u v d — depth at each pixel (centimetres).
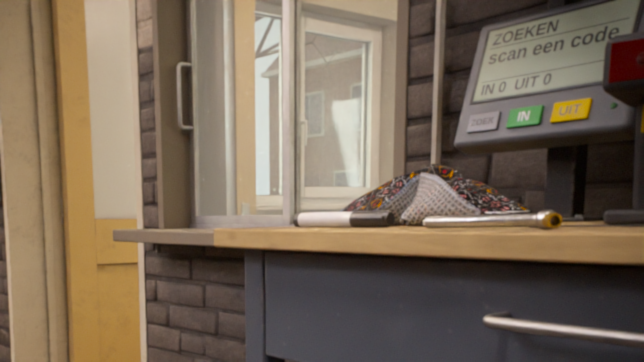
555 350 60.5
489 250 60.8
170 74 191.1
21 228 276.1
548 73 96.1
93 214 287.7
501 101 100.5
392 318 73.1
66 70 276.9
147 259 201.3
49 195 280.1
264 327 88.9
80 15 278.6
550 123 94.4
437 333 69.2
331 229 77.0
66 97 277.6
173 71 191.5
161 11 188.1
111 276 296.0
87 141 283.9
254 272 89.1
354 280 76.6
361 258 75.7
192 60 191.8
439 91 123.1
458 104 122.5
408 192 88.9
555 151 100.9
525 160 114.3
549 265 60.5
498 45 102.8
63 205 284.0
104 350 297.0
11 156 271.8
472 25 120.3
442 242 64.3
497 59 102.4
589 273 58.0
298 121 167.4
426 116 128.0
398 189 93.2
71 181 281.3
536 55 98.0
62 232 286.2
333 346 79.8
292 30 163.9
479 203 84.7
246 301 90.8
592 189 107.3
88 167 284.9
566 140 93.9
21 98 272.4
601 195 106.2
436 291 68.9
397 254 68.2
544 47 97.4
